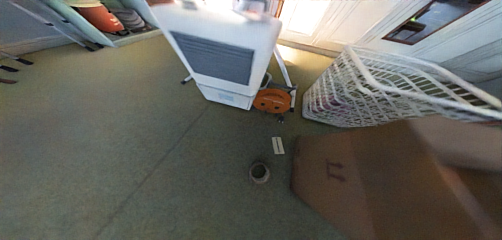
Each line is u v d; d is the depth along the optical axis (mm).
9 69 567
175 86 667
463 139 196
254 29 193
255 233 322
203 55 276
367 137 222
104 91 576
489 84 1113
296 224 345
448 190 110
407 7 813
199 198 355
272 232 328
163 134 472
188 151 442
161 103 574
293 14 1026
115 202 326
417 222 125
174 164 407
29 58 660
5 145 378
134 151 417
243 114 597
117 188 345
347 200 217
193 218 325
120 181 357
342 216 212
